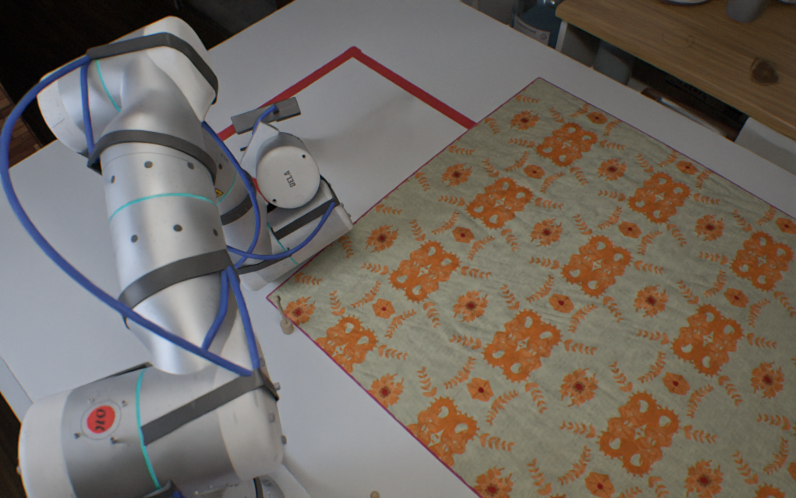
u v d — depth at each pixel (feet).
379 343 3.295
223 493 2.008
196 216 1.869
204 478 1.628
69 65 2.008
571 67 4.584
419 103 4.397
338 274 3.559
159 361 1.716
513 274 3.532
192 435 1.587
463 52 4.717
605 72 5.919
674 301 3.406
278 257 2.892
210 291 1.787
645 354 3.226
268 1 9.834
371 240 3.696
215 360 1.599
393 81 4.541
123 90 2.078
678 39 4.598
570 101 4.365
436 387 3.143
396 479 2.889
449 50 4.735
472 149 4.118
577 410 3.059
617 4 4.868
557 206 3.816
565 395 3.105
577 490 2.839
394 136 4.211
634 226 3.711
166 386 1.641
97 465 1.550
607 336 3.291
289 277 3.554
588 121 4.244
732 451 2.922
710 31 4.651
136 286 1.742
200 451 1.592
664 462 2.902
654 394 3.098
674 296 3.424
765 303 3.384
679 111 5.539
